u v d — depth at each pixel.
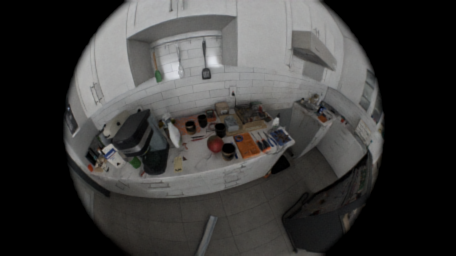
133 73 0.322
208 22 0.338
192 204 1.008
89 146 0.309
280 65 0.513
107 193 0.583
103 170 0.351
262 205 0.970
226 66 0.737
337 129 0.966
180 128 0.809
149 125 0.414
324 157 1.343
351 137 0.624
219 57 0.668
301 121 1.199
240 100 1.010
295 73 0.913
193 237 0.633
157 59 0.519
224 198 1.093
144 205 0.831
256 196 1.083
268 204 0.966
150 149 0.435
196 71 0.701
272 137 0.704
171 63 0.588
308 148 1.320
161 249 0.336
